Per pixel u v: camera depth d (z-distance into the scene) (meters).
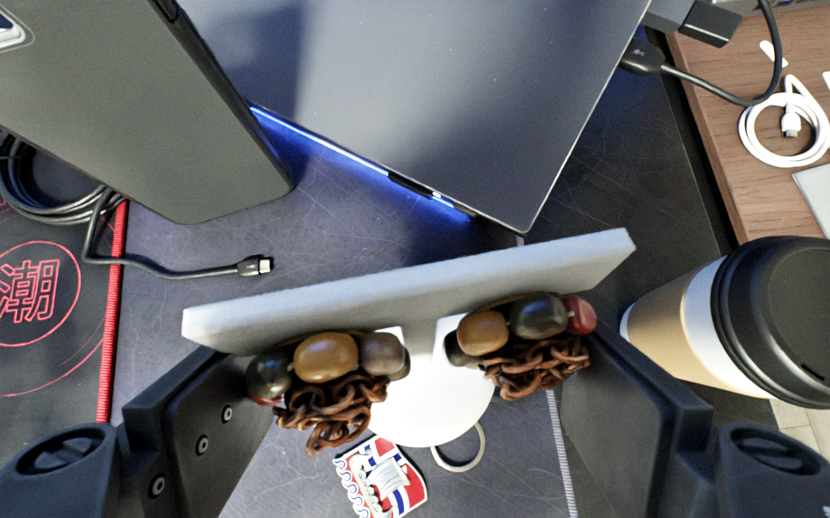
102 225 0.248
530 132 0.211
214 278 0.242
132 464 0.057
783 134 0.311
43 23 0.113
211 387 0.071
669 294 0.177
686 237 0.247
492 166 0.214
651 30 0.378
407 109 0.222
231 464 0.079
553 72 0.208
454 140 0.218
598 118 0.271
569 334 0.090
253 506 0.208
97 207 0.237
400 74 0.222
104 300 0.235
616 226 0.250
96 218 0.238
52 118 0.143
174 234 0.250
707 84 0.204
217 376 0.073
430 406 0.130
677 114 0.357
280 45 0.234
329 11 0.229
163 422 0.060
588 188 0.257
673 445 0.060
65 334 0.230
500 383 0.093
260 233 0.249
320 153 0.264
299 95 0.233
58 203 0.252
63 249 0.244
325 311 0.068
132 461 0.058
